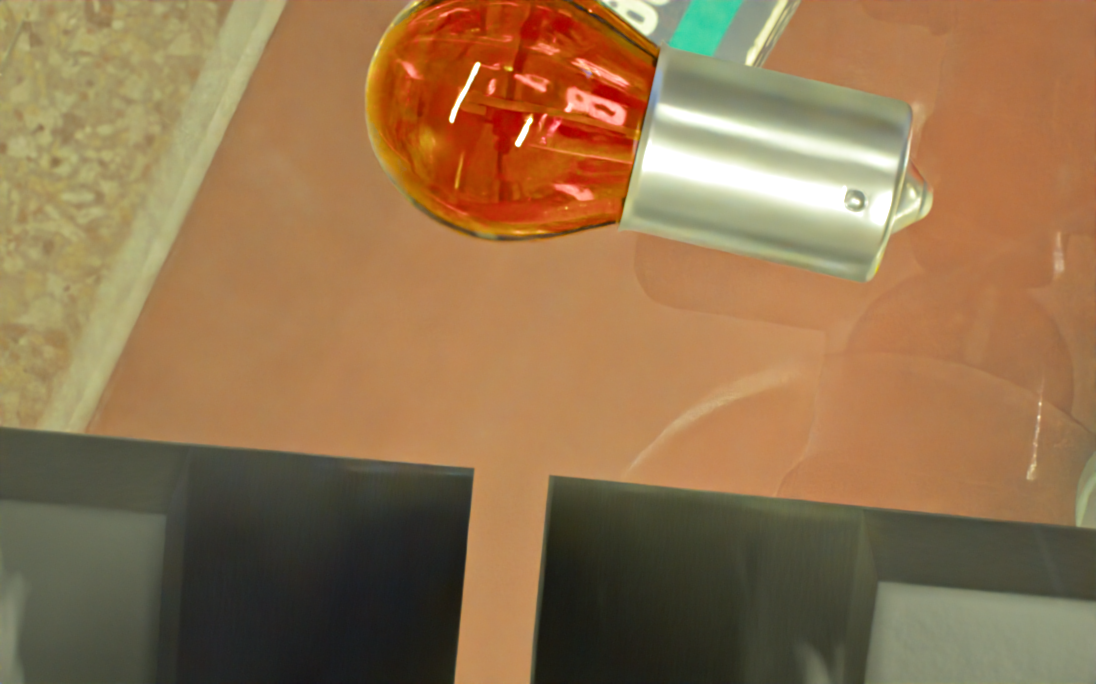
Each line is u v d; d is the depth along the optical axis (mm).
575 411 794
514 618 806
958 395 777
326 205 795
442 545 154
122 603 96
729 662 119
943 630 96
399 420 801
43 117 1282
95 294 1292
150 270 806
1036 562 98
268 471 113
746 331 783
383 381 800
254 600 114
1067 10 757
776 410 785
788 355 782
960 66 763
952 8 761
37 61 1279
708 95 266
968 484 781
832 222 265
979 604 96
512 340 793
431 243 792
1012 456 778
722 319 784
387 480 137
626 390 791
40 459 99
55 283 1294
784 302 780
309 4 786
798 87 268
